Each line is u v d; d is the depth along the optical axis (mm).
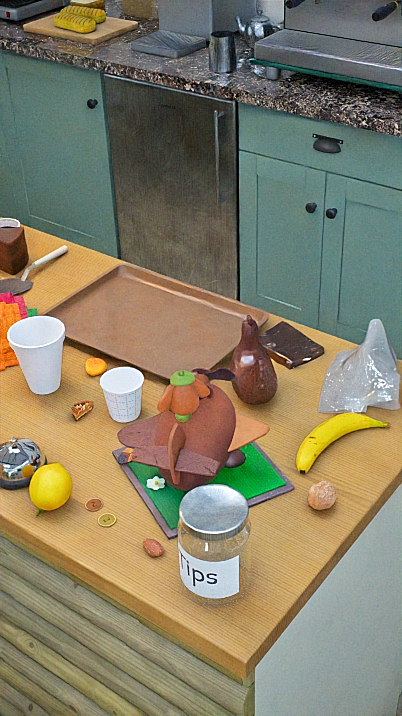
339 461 1315
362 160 2619
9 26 3388
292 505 1245
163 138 3052
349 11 2672
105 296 1712
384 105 2561
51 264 1830
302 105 2606
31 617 1435
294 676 1275
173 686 1243
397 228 2669
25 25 3310
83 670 1397
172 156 3068
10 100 3443
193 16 3074
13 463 1277
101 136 3234
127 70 2951
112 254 3519
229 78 2803
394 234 2686
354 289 2881
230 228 3066
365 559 1371
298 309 3060
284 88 2709
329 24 2732
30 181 3622
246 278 3139
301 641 1248
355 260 2822
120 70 2970
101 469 1320
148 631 1221
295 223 2896
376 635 1583
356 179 2667
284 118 2714
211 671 1167
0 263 1807
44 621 1422
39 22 3337
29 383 1465
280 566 1156
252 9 3208
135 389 1366
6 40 3236
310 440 1316
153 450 1191
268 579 1140
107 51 3082
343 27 2709
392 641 1699
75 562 1180
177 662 1194
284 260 3002
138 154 3162
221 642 1064
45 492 1219
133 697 1331
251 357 1435
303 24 2786
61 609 1353
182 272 3321
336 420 1351
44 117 3383
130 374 1416
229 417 1248
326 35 2758
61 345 1436
